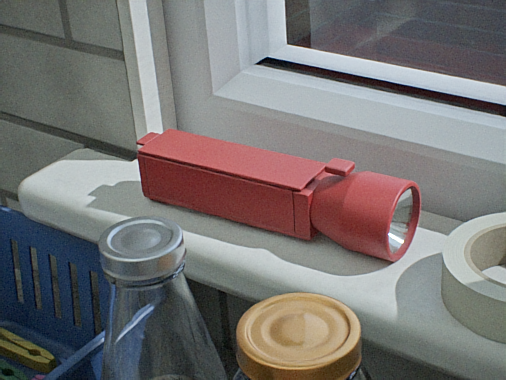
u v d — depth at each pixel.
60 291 0.684
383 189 0.513
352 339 0.442
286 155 0.566
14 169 0.761
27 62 0.689
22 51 0.687
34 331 0.719
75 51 0.653
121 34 0.619
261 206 0.552
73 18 0.639
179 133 0.602
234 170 0.554
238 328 0.455
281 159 0.562
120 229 0.485
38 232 0.675
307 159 0.560
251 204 0.556
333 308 0.465
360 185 0.519
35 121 0.716
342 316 0.459
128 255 0.462
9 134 0.743
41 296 0.700
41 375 0.660
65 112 0.689
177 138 0.596
